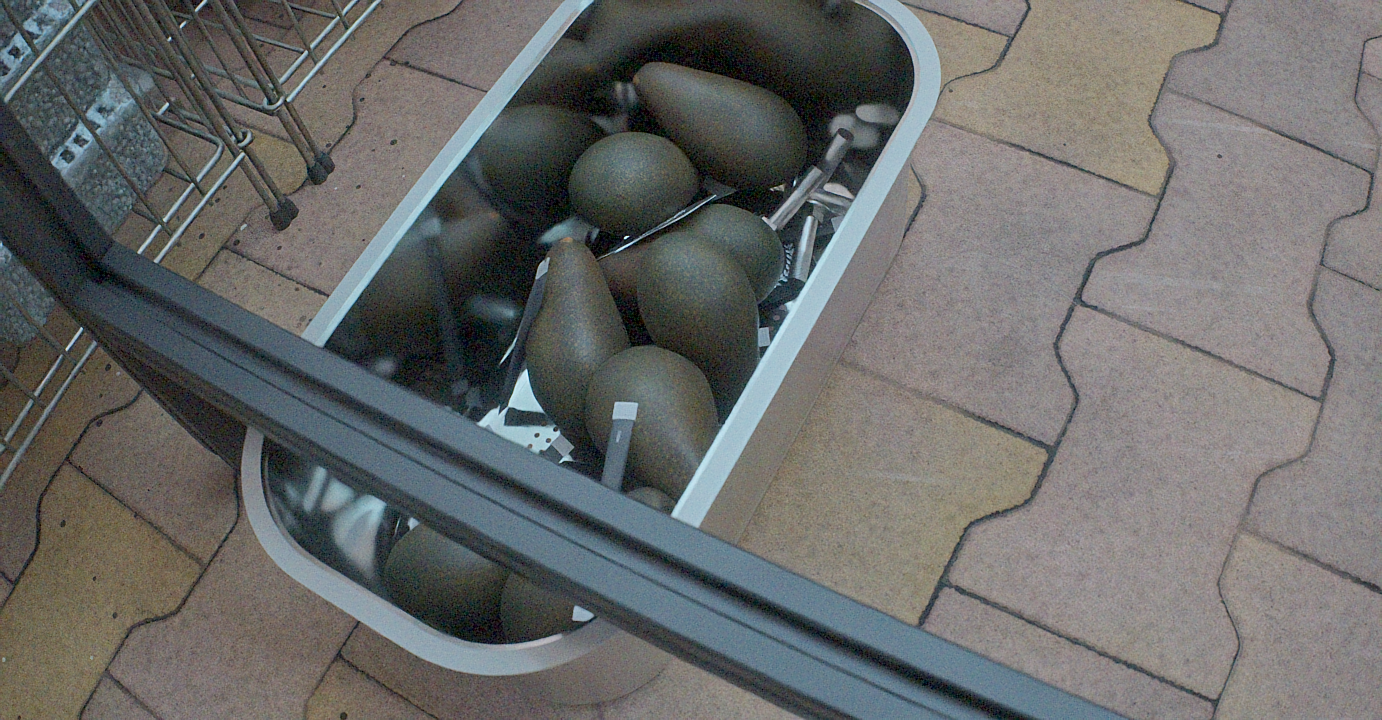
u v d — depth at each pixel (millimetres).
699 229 666
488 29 882
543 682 535
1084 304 685
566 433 690
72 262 510
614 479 558
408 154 826
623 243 707
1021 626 593
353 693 625
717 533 570
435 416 450
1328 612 566
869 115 697
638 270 629
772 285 683
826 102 712
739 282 614
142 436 736
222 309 495
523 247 690
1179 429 635
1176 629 578
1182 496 615
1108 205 718
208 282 795
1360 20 774
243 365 488
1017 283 699
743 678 406
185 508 702
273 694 631
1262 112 740
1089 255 702
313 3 939
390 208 802
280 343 480
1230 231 696
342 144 842
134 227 838
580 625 471
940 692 378
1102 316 679
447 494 432
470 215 634
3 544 709
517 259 688
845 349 672
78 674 651
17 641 668
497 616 606
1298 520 595
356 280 576
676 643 403
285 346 478
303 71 894
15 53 606
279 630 651
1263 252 684
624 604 401
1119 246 702
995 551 617
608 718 600
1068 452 639
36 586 688
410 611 592
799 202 707
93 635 664
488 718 609
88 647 660
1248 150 725
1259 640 566
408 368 630
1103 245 704
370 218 800
